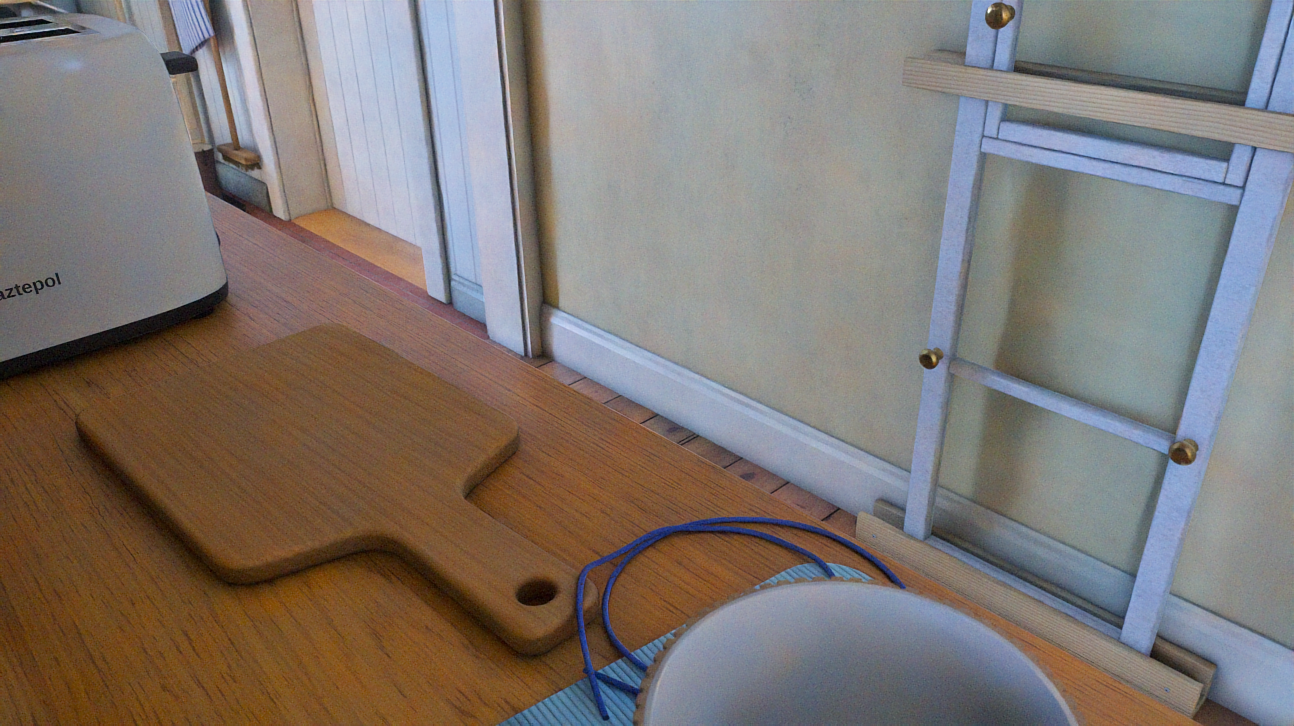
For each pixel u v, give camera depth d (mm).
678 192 2012
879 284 1723
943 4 1462
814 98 1688
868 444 1870
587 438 549
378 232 3360
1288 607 1396
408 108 2627
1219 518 1424
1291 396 1298
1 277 593
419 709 381
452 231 2721
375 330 675
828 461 1938
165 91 638
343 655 407
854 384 1844
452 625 421
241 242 829
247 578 442
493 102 2270
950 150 1535
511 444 529
